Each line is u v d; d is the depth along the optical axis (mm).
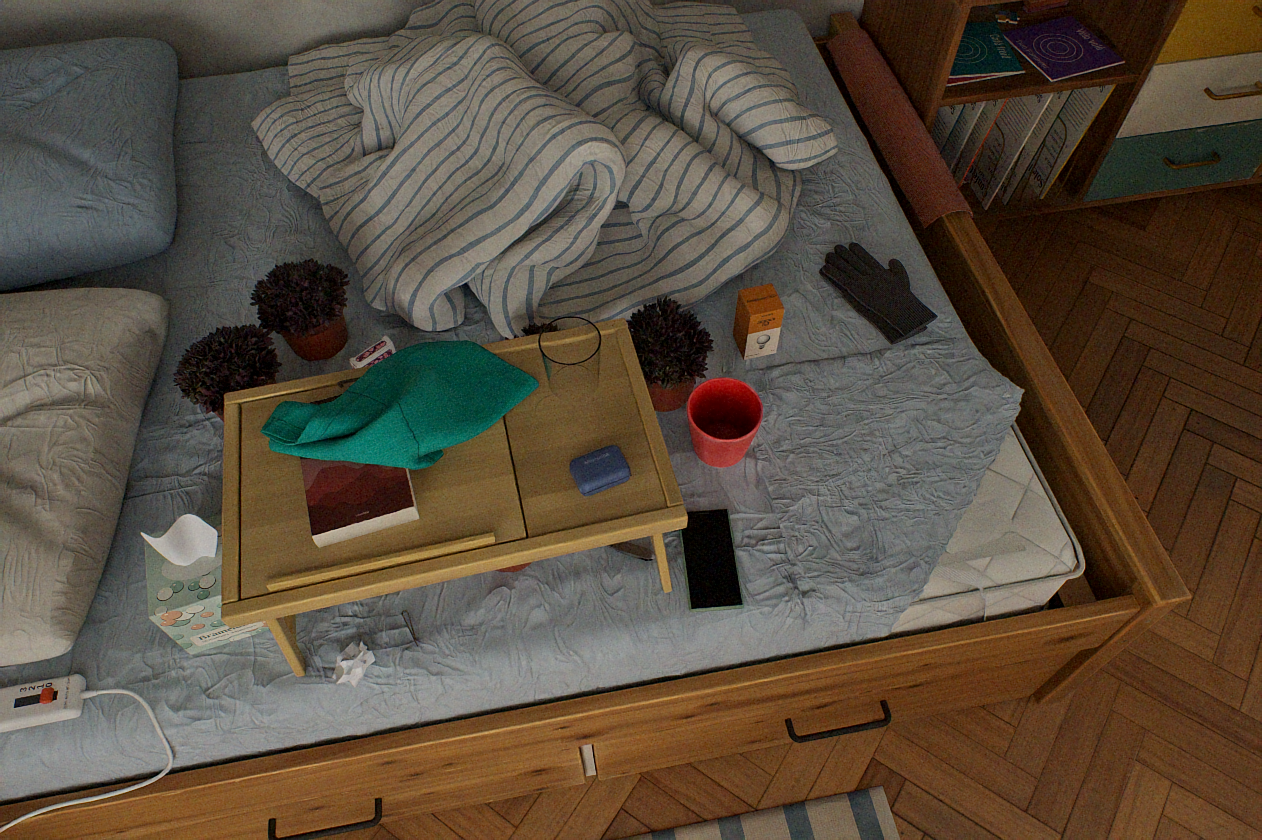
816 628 1199
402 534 983
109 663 1152
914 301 1454
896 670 1327
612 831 1537
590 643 1167
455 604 1192
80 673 1146
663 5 1931
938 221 1750
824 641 1265
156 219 1479
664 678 1270
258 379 1272
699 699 1266
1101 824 1534
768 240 1471
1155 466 1935
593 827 1541
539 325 1364
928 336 1443
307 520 995
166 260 1562
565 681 1206
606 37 1524
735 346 1435
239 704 1123
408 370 1090
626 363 1112
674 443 1333
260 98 1815
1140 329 2152
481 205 1355
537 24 1540
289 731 1168
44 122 1537
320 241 1581
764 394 1380
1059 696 1617
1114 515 1337
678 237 1429
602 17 1565
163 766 1187
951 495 1274
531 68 1525
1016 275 2257
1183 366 2088
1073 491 1442
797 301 1488
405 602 1196
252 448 1049
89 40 1702
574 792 1573
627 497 1011
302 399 1089
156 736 1118
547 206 1338
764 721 1437
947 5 1714
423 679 1145
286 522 993
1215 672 1680
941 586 1218
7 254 1427
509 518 993
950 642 1278
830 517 1252
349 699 1139
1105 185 2124
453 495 1010
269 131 1694
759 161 1597
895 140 1831
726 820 1541
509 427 1067
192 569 1091
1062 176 2187
